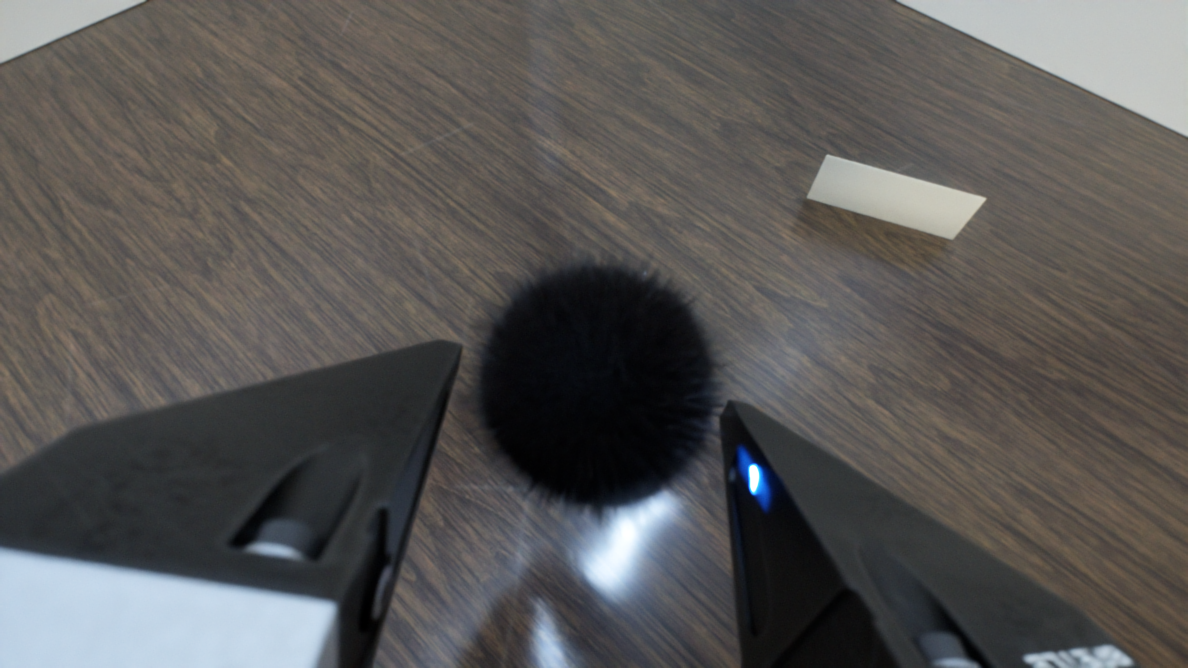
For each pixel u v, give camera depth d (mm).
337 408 77
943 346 296
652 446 91
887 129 372
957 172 355
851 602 67
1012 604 71
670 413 91
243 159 344
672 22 420
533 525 248
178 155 345
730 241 325
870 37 418
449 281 307
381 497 62
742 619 90
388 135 357
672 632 229
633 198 338
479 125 364
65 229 316
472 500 252
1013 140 370
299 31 404
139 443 61
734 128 369
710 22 421
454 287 305
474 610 231
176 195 330
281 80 379
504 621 230
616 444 90
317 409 75
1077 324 304
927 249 326
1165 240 334
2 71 376
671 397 93
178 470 58
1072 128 377
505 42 404
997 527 253
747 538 96
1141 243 332
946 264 321
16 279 300
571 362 90
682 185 344
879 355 292
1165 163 364
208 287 301
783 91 387
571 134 362
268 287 302
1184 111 369
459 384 278
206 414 69
